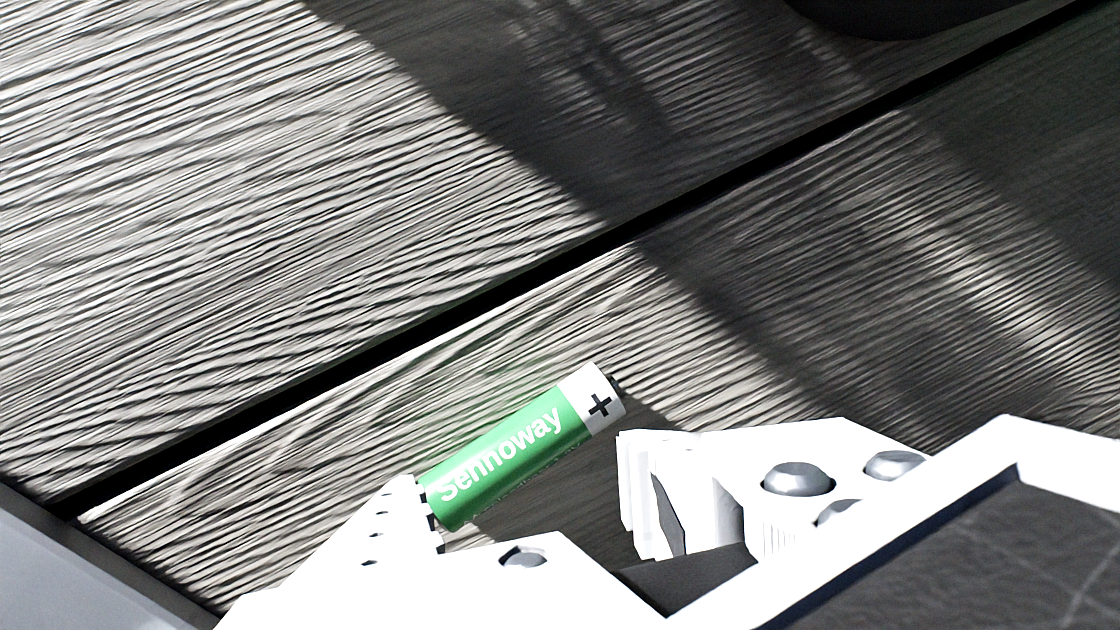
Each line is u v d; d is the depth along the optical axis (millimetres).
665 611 59
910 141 187
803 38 177
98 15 145
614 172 172
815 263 186
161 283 154
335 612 54
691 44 171
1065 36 192
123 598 151
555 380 176
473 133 163
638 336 179
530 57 164
